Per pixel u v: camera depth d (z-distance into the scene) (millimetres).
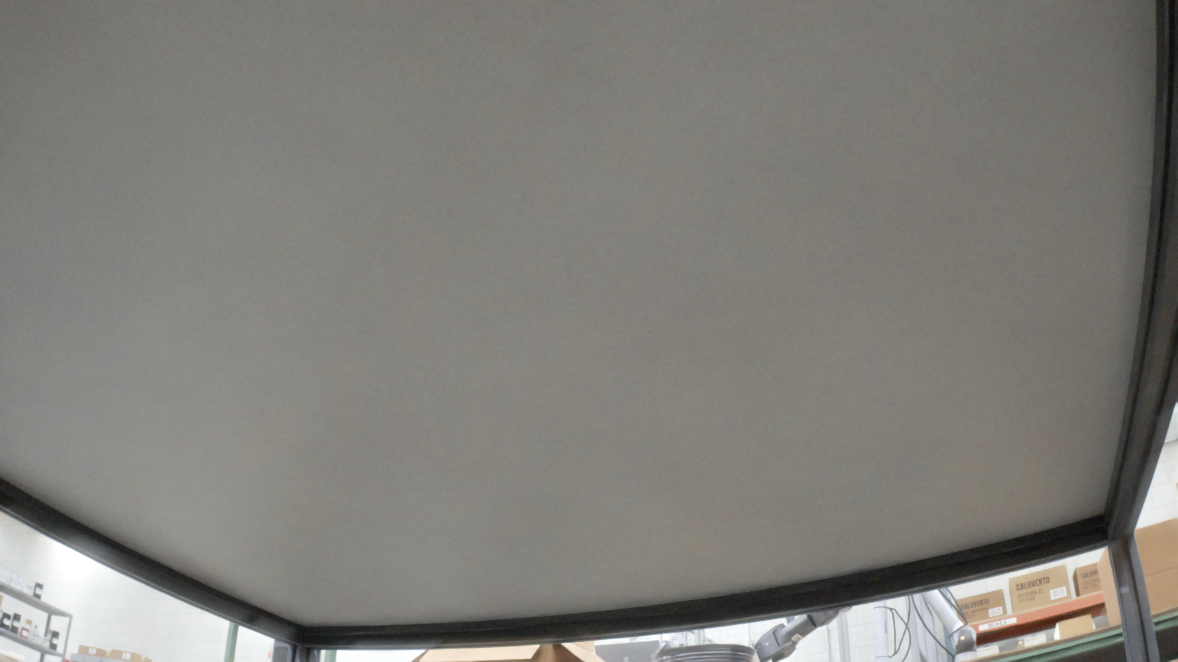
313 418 652
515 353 569
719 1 352
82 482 815
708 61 378
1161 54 351
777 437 671
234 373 599
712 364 581
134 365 596
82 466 776
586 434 663
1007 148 417
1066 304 530
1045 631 6067
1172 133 370
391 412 639
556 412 635
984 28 357
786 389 609
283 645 2923
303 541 902
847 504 793
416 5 351
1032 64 372
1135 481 733
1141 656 766
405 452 696
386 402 627
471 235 473
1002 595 5928
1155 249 463
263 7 346
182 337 561
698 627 1045
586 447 682
